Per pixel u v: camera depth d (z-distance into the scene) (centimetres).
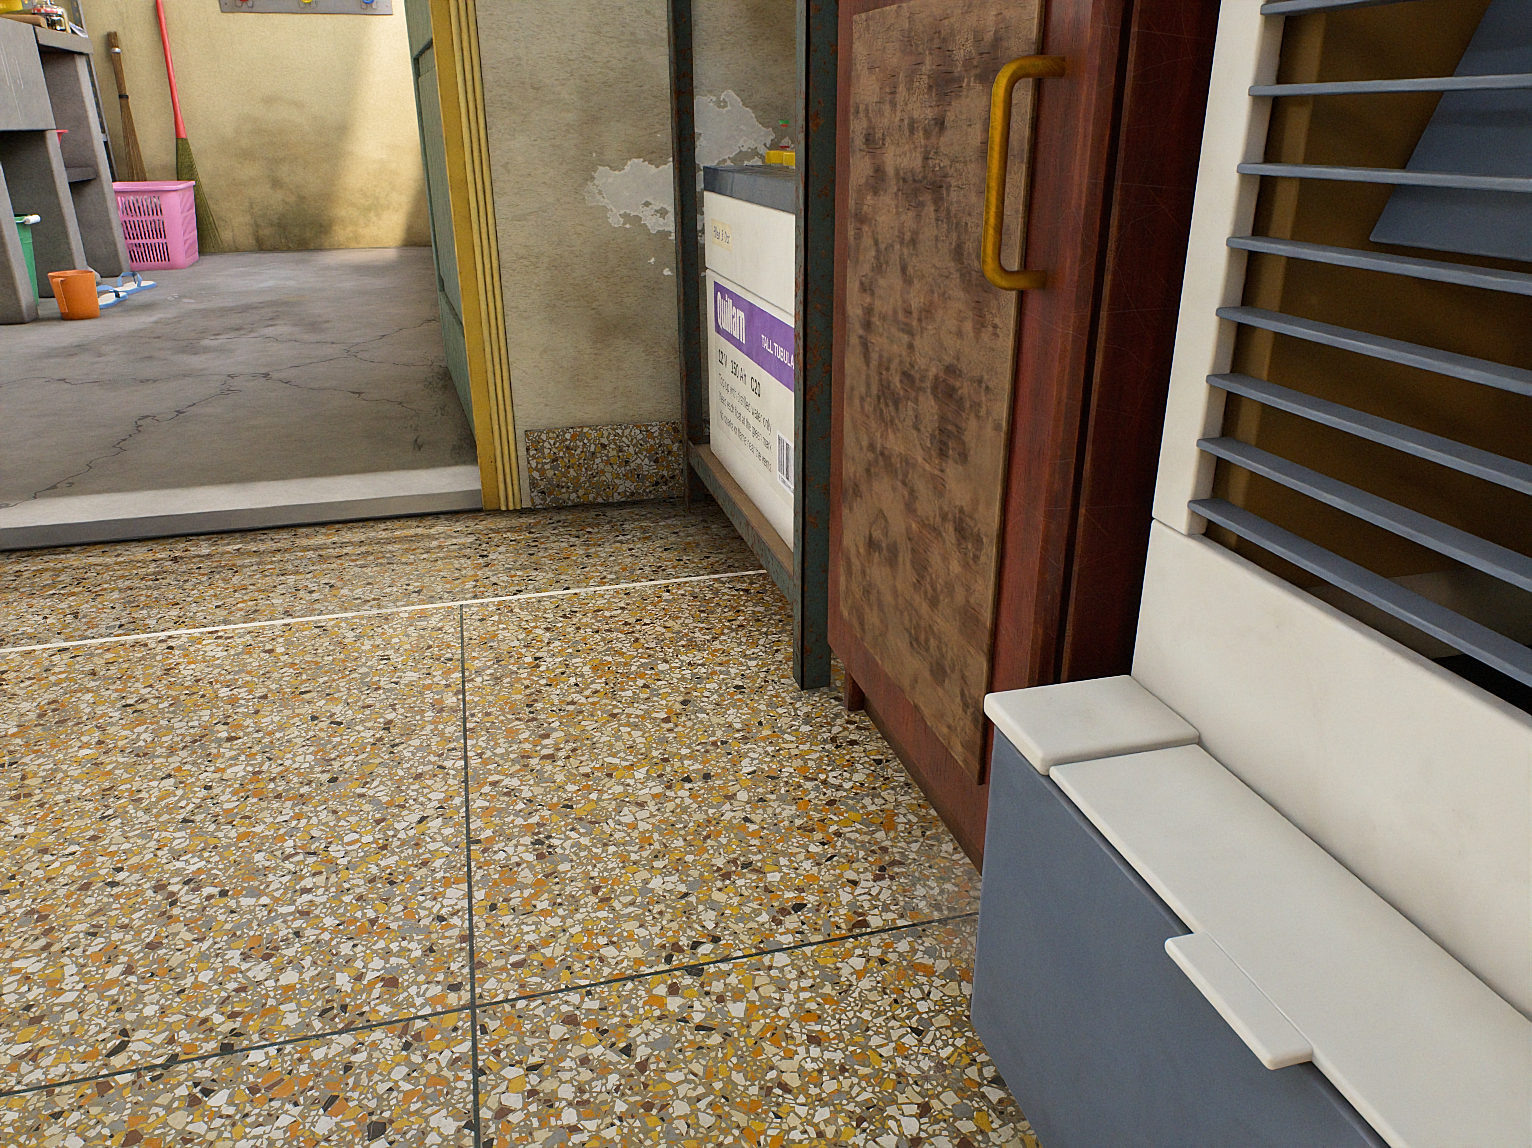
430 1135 61.5
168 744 100.3
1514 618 63.9
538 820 89.1
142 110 455.0
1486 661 37.7
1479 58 43.9
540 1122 62.2
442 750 99.1
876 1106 63.1
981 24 60.4
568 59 141.0
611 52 142.0
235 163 470.2
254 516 156.4
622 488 162.5
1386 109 46.7
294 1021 69.3
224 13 449.9
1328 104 46.0
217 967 73.8
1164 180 54.1
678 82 141.3
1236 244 47.7
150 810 90.7
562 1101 63.6
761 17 144.9
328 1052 67.0
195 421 208.7
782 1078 65.0
